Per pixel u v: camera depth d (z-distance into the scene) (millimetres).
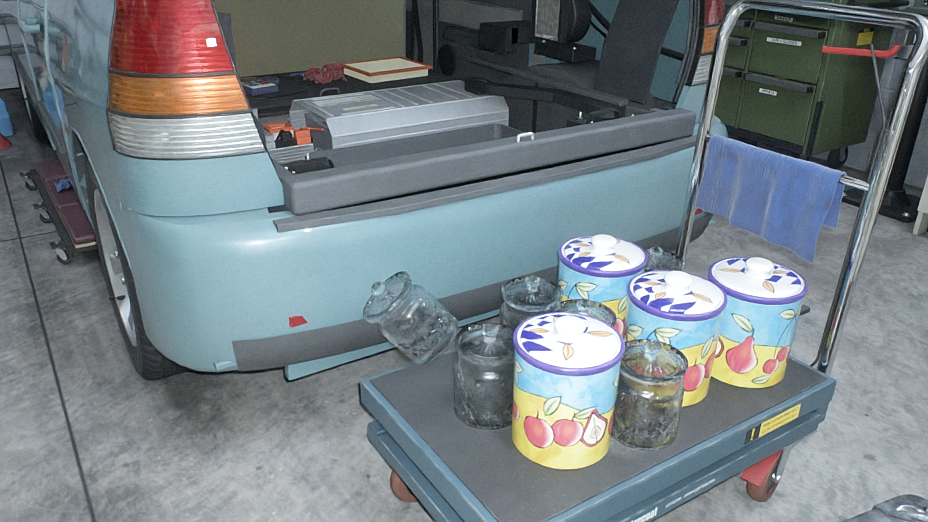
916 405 1916
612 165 1779
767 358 1416
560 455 1216
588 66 2456
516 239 1682
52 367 2018
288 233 1412
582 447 1212
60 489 1600
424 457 1278
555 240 1751
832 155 3625
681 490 1336
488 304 1732
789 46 3315
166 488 1608
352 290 1503
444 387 1441
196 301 1422
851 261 1436
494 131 2318
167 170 1368
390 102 2332
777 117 3443
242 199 1435
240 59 2869
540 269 1767
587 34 2621
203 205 1415
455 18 3143
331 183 1445
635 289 1377
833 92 3285
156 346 1589
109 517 1529
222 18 1407
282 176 1491
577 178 1734
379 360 2073
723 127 2106
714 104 1655
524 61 2825
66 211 2767
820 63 3212
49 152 3752
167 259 1409
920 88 2997
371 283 1519
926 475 1677
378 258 1505
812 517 1556
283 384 1962
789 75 3346
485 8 2950
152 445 1734
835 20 3116
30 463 1673
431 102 2332
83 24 1473
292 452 1719
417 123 2267
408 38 3529
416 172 1543
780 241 1573
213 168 1384
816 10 1441
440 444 1288
